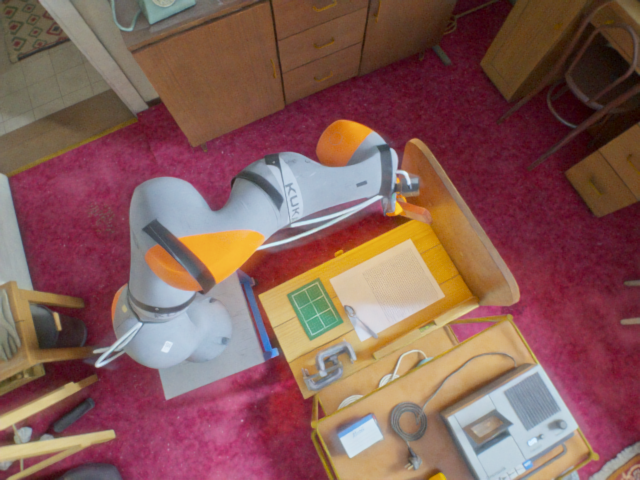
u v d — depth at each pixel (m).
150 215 0.511
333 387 1.389
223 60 1.372
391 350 1.052
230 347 1.187
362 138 0.651
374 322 1.125
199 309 1.041
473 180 1.859
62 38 2.198
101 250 1.785
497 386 0.877
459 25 2.169
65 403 1.576
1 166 1.938
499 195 1.832
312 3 1.320
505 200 1.823
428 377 0.936
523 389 0.859
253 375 1.599
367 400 0.923
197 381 1.158
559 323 1.638
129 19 1.192
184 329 0.836
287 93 1.734
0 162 1.945
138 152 1.947
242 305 1.227
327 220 1.809
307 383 1.034
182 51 1.251
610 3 1.255
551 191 1.833
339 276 1.170
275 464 1.492
